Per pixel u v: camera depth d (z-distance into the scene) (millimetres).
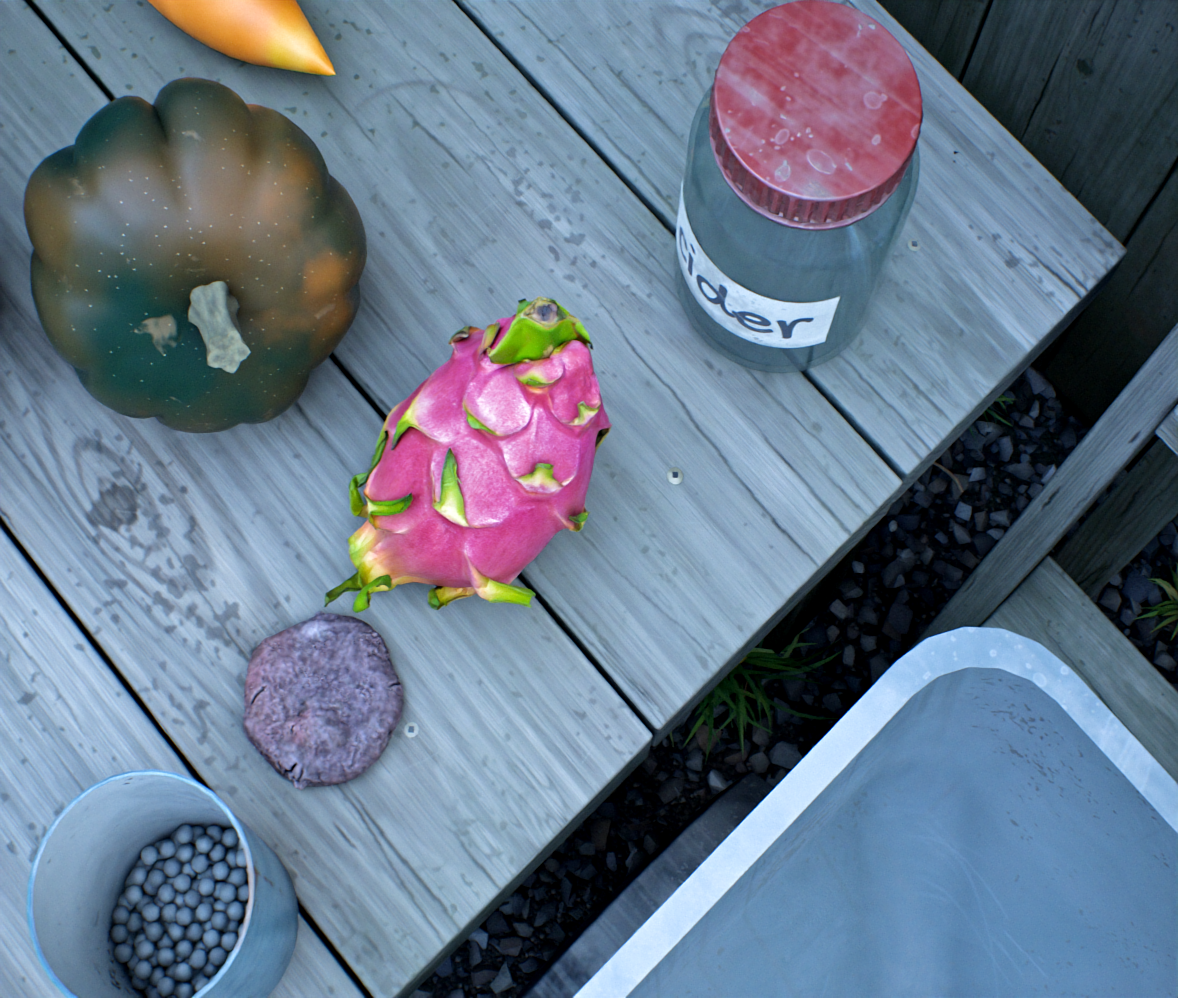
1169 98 898
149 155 548
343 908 593
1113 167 977
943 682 590
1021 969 712
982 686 599
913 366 657
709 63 693
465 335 581
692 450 646
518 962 1100
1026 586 884
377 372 652
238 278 568
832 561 650
